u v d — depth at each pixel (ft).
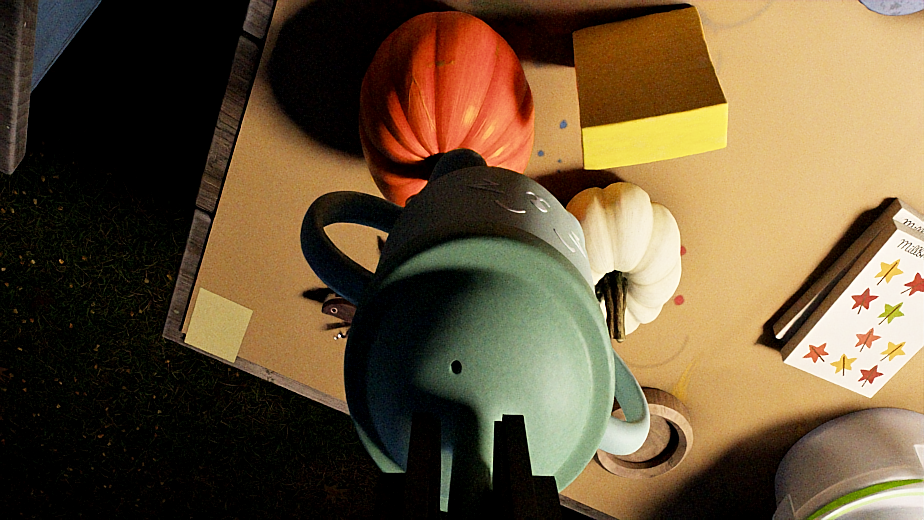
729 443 2.471
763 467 2.538
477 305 0.649
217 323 2.253
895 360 2.090
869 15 1.593
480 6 1.625
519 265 0.661
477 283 0.655
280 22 1.671
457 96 1.447
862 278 1.920
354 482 6.993
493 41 1.508
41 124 4.802
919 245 1.848
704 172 1.849
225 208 1.992
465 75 1.450
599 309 0.689
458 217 0.709
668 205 1.913
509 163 1.542
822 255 1.985
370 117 1.520
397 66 1.474
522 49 1.679
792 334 2.106
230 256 2.093
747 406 2.357
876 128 1.752
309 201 1.964
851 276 1.938
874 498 2.134
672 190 1.885
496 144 1.499
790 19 1.608
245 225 2.024
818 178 1.843
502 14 1.633
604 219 1.764
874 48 1.636
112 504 7.358
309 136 1.845
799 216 1.913
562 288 0.667
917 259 1.874
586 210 1.774
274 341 2.290
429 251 0.662
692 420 2.411
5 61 1.460
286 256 2.082
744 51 1.656
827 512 2.198
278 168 1.907
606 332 0.686
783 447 2.469
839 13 1.594
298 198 1.960
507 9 1.626
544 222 0.739
